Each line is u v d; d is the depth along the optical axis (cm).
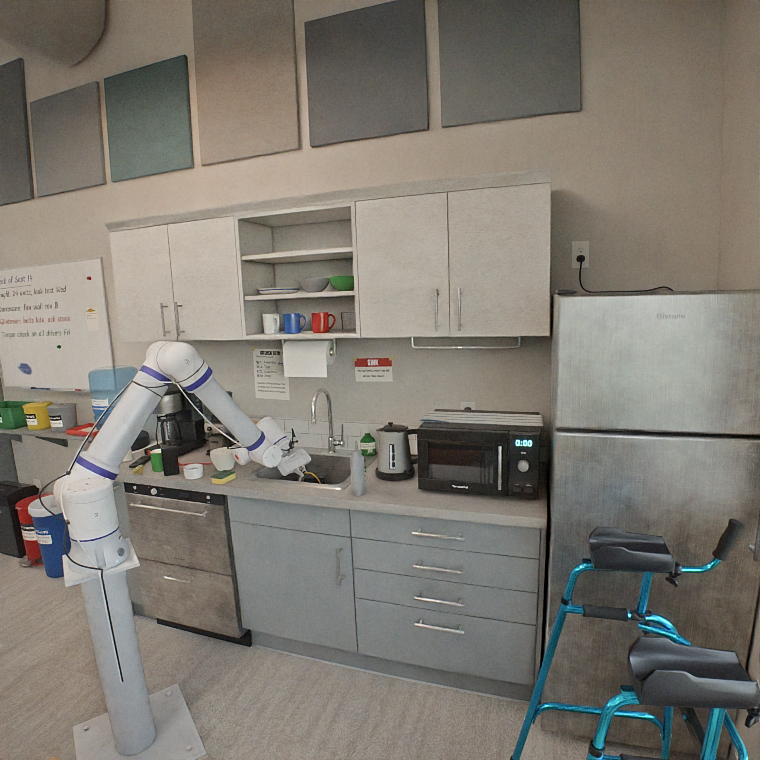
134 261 237.6
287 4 221.8
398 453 206.4
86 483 158.9
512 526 173.8
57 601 268.4
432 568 182.0
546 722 172.1
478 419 198.3
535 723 180.9
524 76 196.2
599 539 115.6
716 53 175.3
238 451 213.4
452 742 174.6
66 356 307.5
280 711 191.7
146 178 266.3
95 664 218.2
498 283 185.1
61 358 309.3
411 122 213.9
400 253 195.0
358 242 199.7
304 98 230.1
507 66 197.5
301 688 204.1
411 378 237.3
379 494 192.8
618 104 189.5
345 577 200.0
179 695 198.7
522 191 176.7
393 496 190.3
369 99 217.8
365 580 197.2
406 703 194.3
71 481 165.5
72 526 153.1
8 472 340.1
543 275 179.5
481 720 184.0
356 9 212.6
